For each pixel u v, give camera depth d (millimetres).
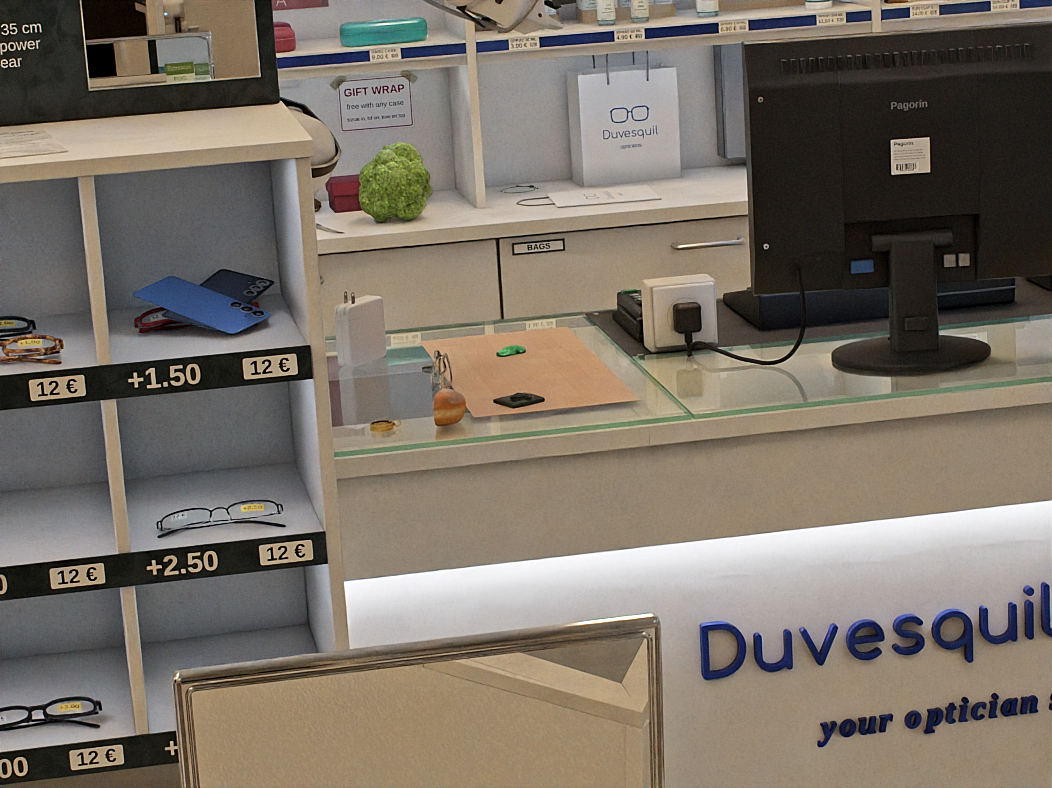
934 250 3336
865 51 3290
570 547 3208
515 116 5138
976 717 3420
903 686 3398
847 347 3413
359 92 5067
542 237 4783
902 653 3374
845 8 4988
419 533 3168
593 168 5076
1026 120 3303
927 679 3402
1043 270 3375
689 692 3343
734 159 5242
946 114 3296
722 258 4858
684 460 3210
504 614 3271
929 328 3348
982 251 3348
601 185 5087
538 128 5152
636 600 3300
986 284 3677
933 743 3425
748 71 3281
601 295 4830
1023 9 5022
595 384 3348
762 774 3389
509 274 4788
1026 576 3395
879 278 3368
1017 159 3314
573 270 4809
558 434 3146
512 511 3183
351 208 4962
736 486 3231
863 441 3249
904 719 3408
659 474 3208
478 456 3128
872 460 3257
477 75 4854
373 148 5099
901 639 3382
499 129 5138
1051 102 3299
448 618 3258
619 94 5052
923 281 3339
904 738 3415
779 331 3605
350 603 3229
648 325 3518
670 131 5096
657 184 5060
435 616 3254
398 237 4720
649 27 4892
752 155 3297
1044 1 5029
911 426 3257
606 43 4883
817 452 3241
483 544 3186
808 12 4957
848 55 3287
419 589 3242
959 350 3354
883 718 3395
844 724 3386
